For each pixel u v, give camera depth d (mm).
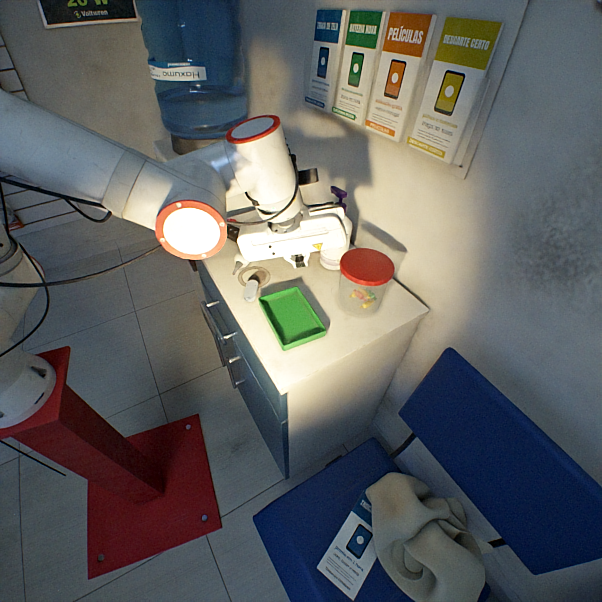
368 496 734
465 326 650
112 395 1337
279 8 776
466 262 591
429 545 593
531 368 545
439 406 645
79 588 851
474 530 872
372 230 804
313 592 603
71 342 1530
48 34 1248
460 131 478
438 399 643
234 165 402
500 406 526
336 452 1215
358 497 751
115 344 1538
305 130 895
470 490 619
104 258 2036
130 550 931
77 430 629
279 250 563
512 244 498
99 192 291
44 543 924
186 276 1936
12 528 942
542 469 480
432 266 671
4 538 918
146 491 976
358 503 734
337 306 702
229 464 1163
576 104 352
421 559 576
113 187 291
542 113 389
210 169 393
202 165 389
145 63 1543
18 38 1196
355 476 788
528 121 408
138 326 1630
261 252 568
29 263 548
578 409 489
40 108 258
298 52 784
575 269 426
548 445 469
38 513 986
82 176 277
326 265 787
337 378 689
